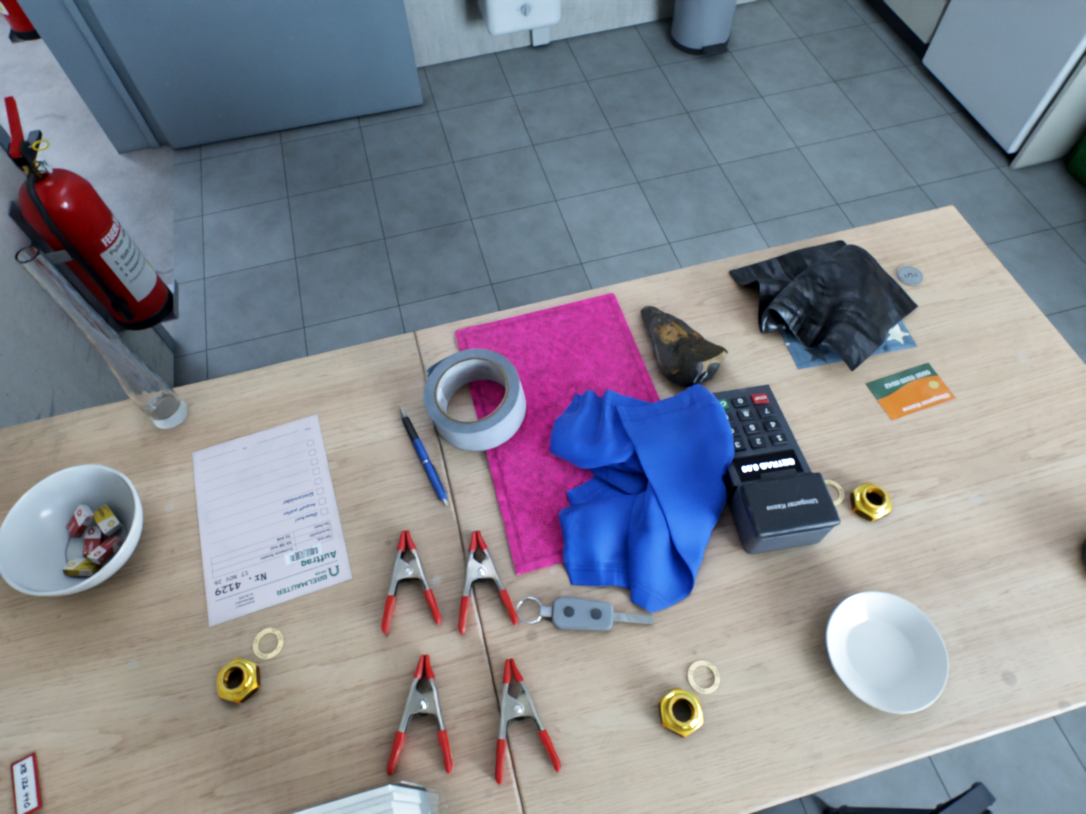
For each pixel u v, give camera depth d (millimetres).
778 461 729
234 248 2348
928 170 2404
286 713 660
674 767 624
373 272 2268
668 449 746
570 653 678
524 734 643
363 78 2545
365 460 795
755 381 828
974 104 2451
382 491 774
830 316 846
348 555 738
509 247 2299
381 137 2610
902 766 1488
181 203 2471
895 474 760
